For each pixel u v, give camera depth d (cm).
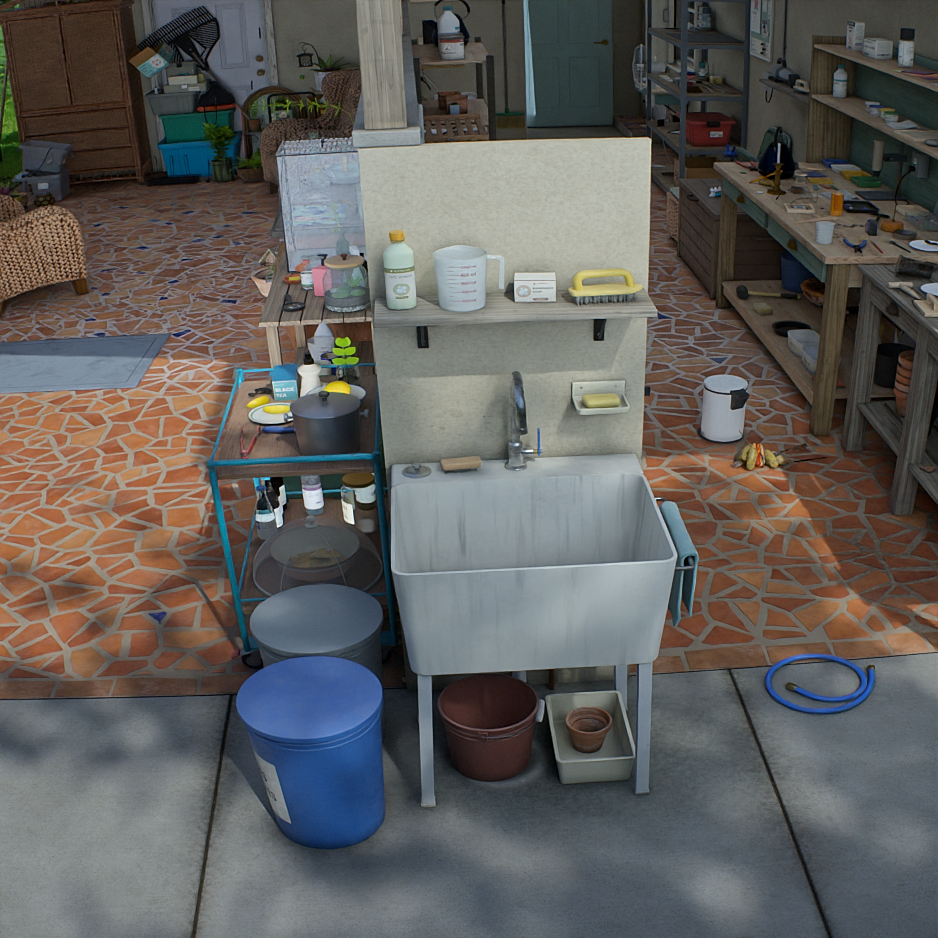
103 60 902.5
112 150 946.3
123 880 273.7
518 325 278.3
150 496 455.6
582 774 300.7
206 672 352.1
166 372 572.0
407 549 296.0
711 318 615.8
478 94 592.1
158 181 955.7
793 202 513.6
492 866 277.1
